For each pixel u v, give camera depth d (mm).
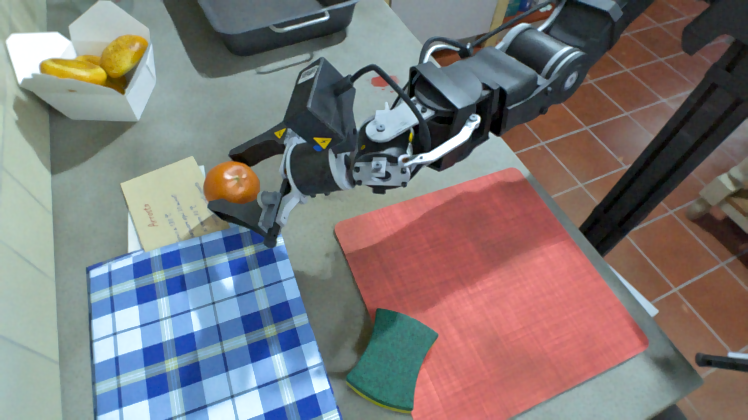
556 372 444
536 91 425
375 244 525
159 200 550
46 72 535
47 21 775
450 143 382
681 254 1586
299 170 419
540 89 426
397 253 519
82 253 507
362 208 560
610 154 1869
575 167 1817
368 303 481
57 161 586
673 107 2072
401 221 546
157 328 453
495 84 405
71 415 407
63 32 757
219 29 669
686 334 1407
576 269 516
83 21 630
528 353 455
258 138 494
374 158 384
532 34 457
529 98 422
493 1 2038
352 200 567
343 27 775
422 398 425
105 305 465
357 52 754
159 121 637
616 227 689
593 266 524
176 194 557
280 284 486
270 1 835
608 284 511
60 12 793
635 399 435
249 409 412
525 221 553
